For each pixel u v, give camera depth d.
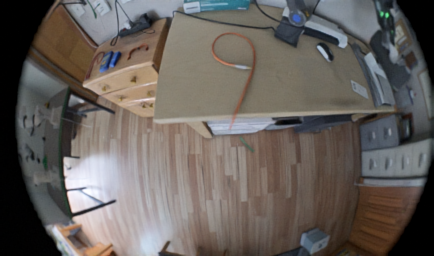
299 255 0.859
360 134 1.249
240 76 0.372
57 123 0.422
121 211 1.007
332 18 0.448
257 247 0.974
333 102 0.365
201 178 1.150
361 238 0.578
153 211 1.048
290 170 1.172
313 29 0.408
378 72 0.354
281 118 0.450
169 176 1.143
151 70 0.502
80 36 0.332
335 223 0.987
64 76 0.604
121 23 0.446
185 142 1.217
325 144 1.229
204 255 0.940
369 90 0.394
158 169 1.153
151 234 0.972
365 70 0.413
